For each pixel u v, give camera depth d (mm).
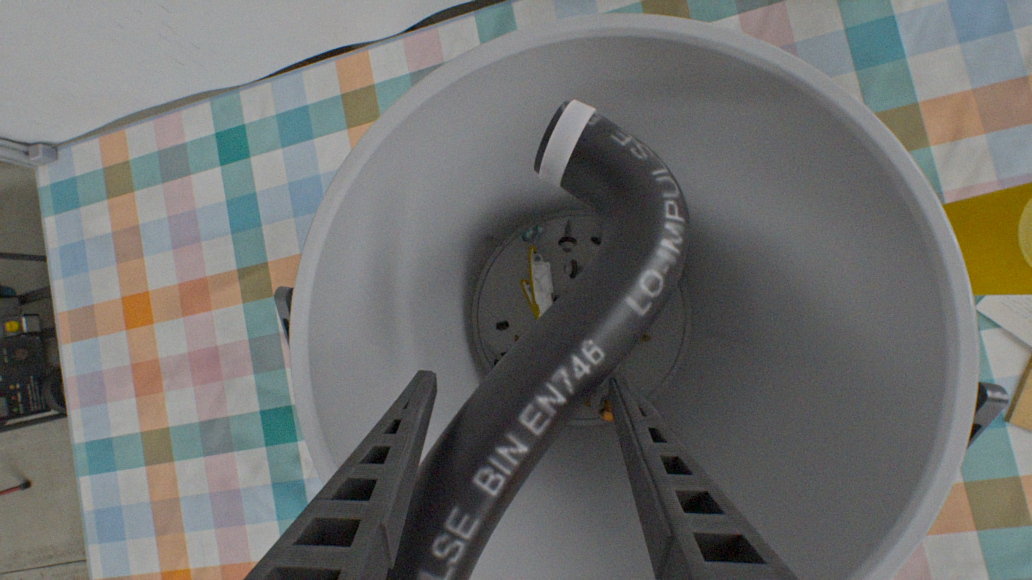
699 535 67
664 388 382
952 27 359
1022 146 348
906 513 147
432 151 217
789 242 221
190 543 475
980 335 350
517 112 221
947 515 350
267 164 471
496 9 430
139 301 496
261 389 464
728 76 172
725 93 182
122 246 502
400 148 198
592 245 402
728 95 182
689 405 326
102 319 504
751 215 240
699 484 76
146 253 496
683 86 190
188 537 475
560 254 407
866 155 155
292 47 445
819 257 203
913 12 365
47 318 1577
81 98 462
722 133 206
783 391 233
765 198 220
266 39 426
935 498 144
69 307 513
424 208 254
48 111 467
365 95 453
